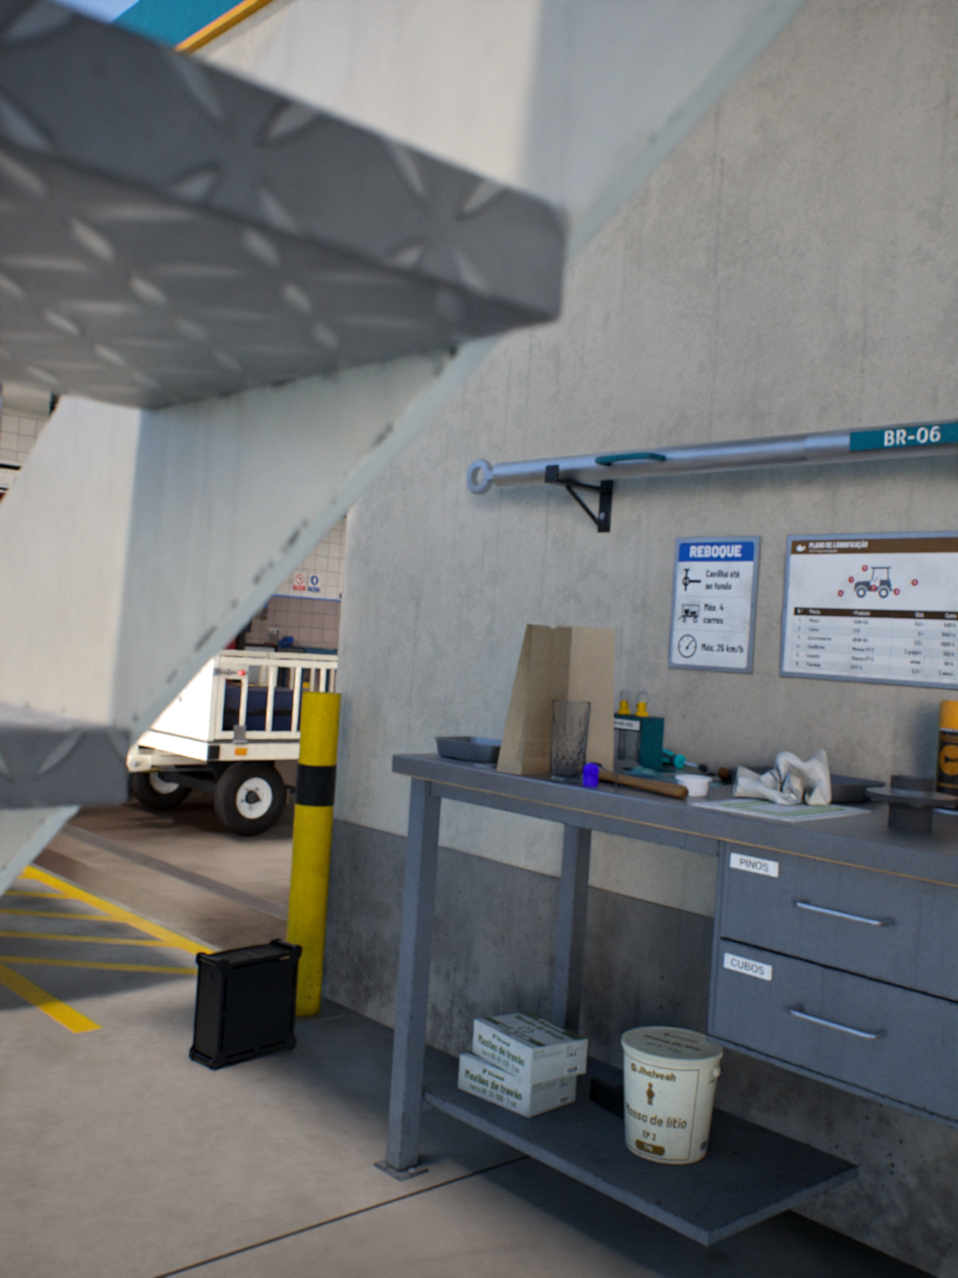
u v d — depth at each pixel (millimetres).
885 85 2497
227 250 310
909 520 2404
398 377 419
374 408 428
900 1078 1741
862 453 2319
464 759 2538
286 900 5069
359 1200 2426
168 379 480
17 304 378
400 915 3508
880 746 2424
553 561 3134
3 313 391
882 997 1768
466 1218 2380
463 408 3434
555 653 2376
